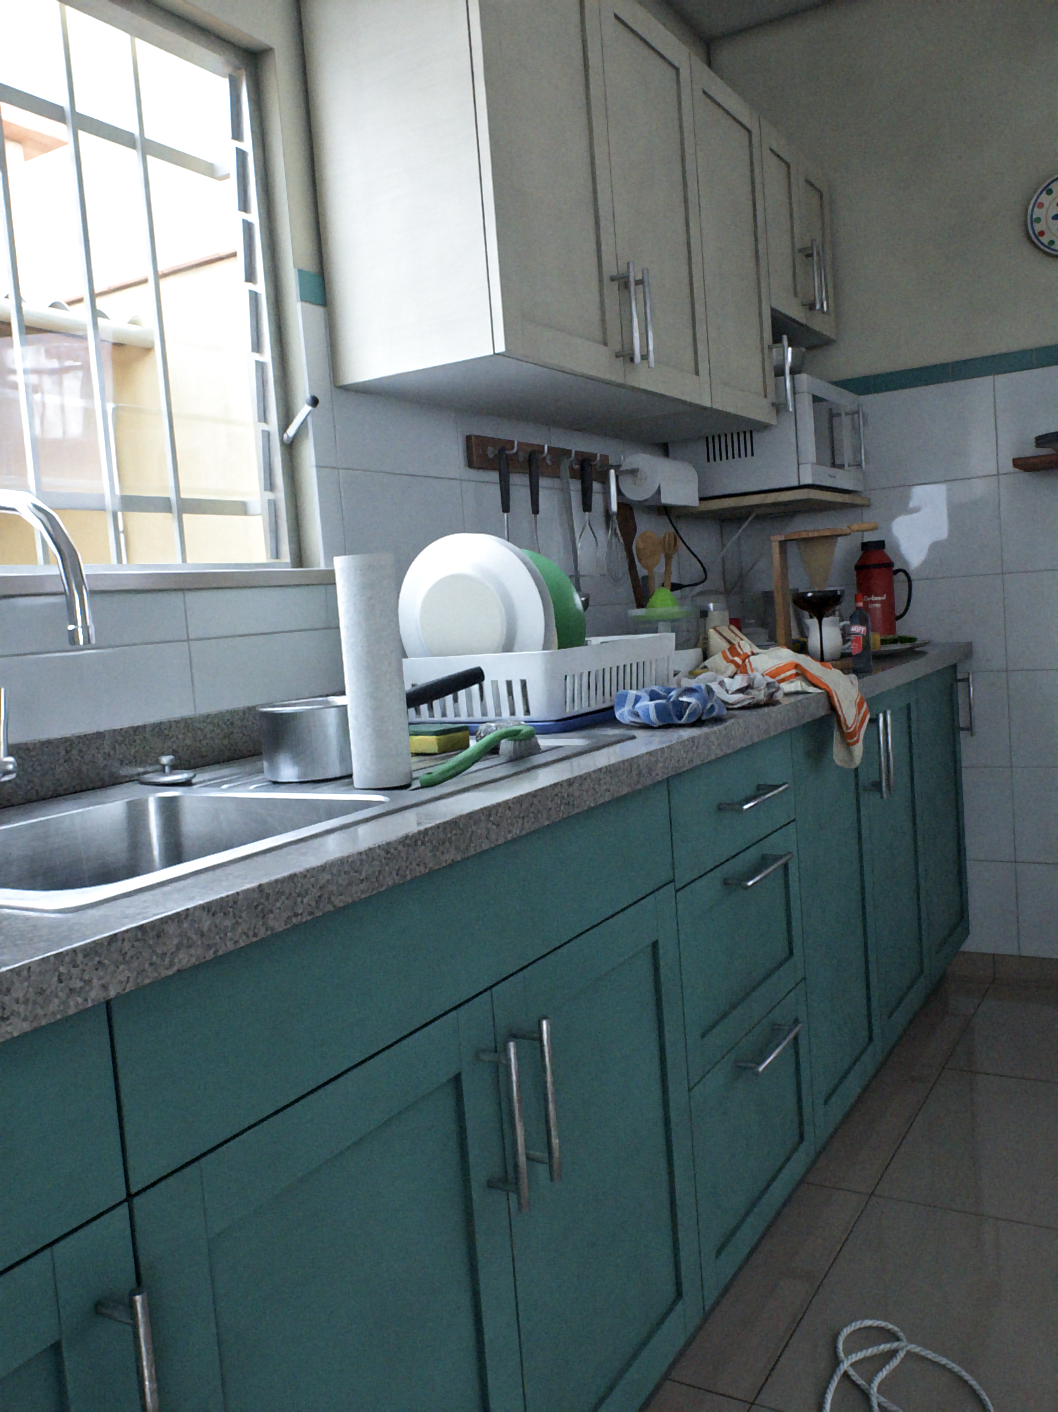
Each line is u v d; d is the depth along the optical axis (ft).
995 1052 8.827
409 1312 3.491
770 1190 6.041
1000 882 10.364
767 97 10.677
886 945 8.193
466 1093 3.726
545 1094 3.903
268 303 6.026
